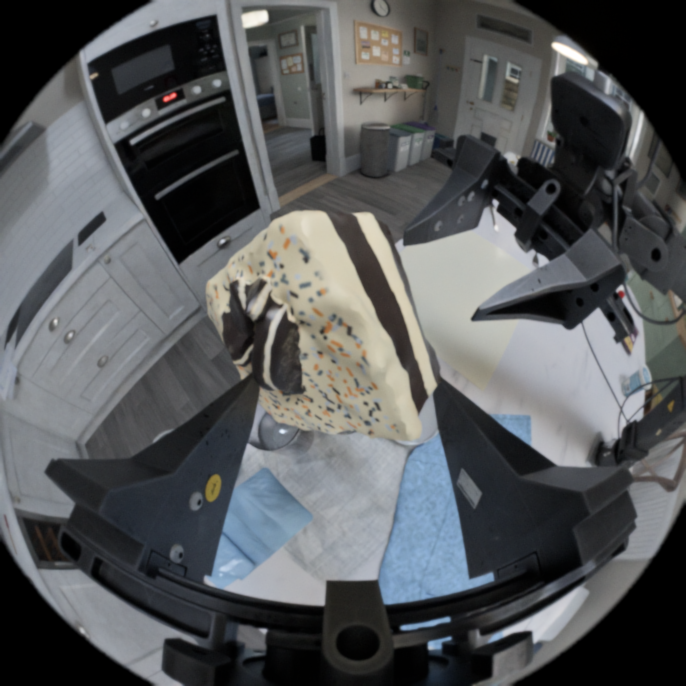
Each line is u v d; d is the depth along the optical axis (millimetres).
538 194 91
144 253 1010
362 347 65
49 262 854
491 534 53
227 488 76
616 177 68
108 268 878
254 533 301
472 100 2087
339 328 65
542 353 436
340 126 1989
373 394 72
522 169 99
